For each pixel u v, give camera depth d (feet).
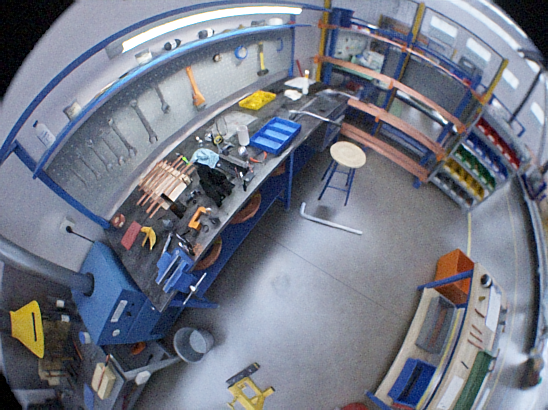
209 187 2.450
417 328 3.890
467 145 3.937
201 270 4.494
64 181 1.310
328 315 4.625
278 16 2.592
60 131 0.855
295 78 4.859
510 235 5.784
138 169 2.872
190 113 3.066
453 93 3.524
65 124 0.919
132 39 0.594
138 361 3.318
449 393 1.509
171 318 3.871
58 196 1.341
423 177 6.105
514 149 8.807
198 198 2.821
